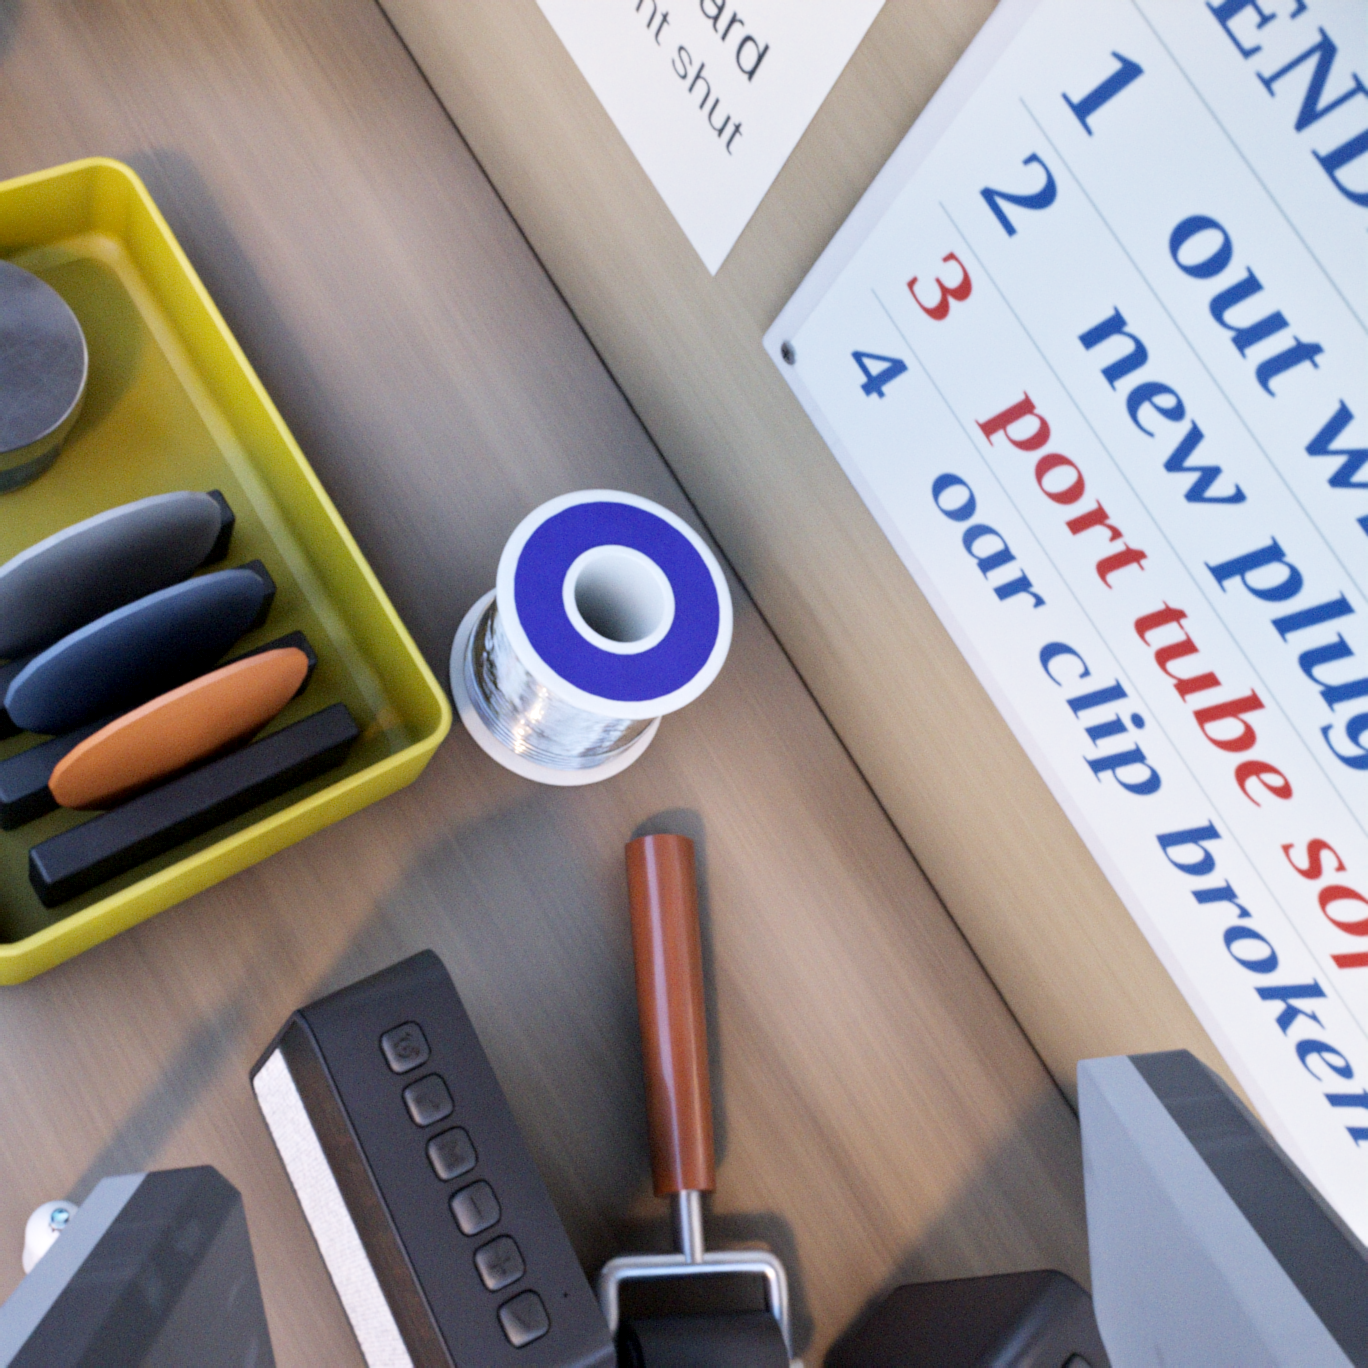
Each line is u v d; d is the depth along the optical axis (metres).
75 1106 0.485
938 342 0.476
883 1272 0.548
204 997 0.507
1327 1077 0.473
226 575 0.466
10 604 0.472
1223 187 0.381
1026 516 0.477
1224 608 0.432
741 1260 0.512
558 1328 0.401
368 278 0.616
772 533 0.598
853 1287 0.543
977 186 0.440
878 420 0.512
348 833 0.540
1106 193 0.408
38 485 0.542
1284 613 0.417
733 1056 0.557
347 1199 0.431
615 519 0.535
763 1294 0.532
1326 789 0.430
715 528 0.627
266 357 0.591
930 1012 0.587
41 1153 0.477
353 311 0.609
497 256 0.639
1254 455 0.405
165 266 0.555
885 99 0.466
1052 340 0.442
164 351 0.574
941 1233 0.560
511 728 0.553
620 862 0.568
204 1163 0.491
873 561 0.557
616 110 0.567
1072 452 0.452
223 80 0.626
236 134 0.619
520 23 0.593
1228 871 0.471
